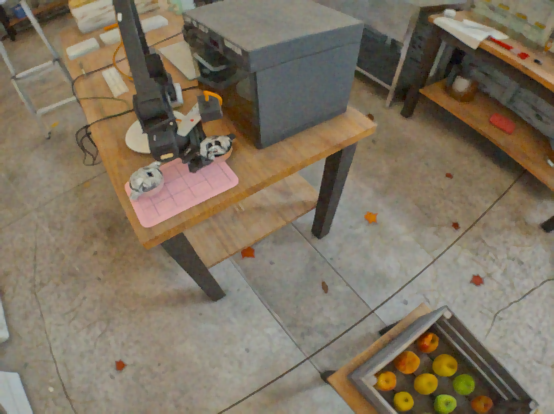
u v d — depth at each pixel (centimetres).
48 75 269.4
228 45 60.5
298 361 124.2
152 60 78.3
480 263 150.7
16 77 157.6
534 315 131.4
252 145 84.6
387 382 77.6
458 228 163.4
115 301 137.4
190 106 95.3
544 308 133.2
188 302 139.1
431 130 212.4
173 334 129.7
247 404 112.7
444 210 171.0
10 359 113.5
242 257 153.3
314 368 122.3
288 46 60.1
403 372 79.7
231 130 88.3
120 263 149.5
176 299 139.7
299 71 68.0
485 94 196.7
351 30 66.1
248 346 127.9
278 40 58.3
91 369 116.7
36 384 108.5
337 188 119.4
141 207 72.0
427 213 169.8
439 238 160.2
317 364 123.4
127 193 74.5
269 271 149.5
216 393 115.0
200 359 123.6
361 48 246.0
